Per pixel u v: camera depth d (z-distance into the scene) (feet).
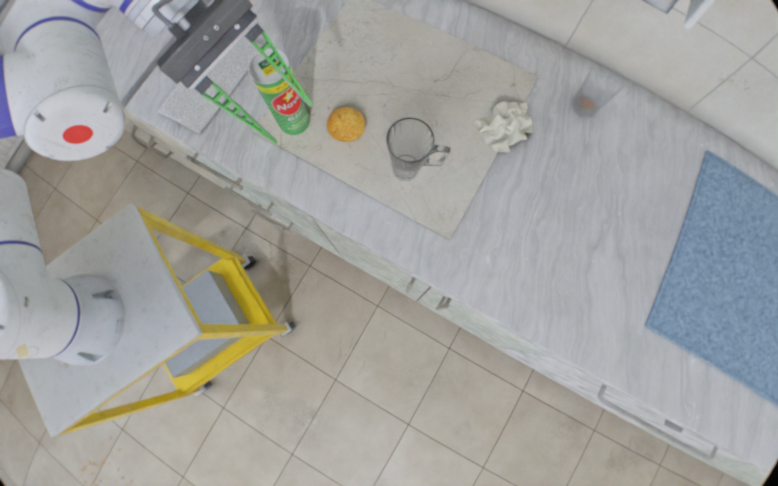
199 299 4.216
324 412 4.900
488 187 2.425
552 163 2.451
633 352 2.173
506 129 2.428
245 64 2.653
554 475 4.637
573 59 2.626
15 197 2.123
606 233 2.339
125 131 5.909
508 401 4.869
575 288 2.269
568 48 2.652
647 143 2.469
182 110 2.573
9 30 1.197
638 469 4.601
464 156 2.465
